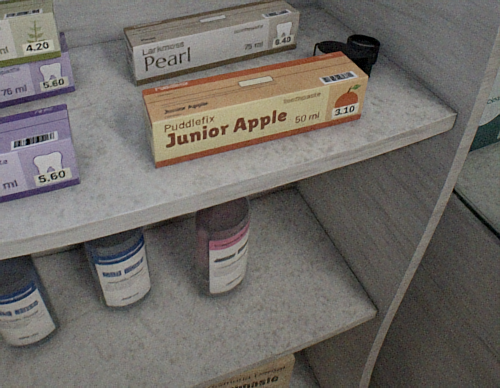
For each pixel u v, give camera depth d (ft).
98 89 1.350
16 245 0.898
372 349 1.792
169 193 0.996
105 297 1.688
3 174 0.942
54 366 1.542
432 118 1.185
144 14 1.610
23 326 1.499
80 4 1.516
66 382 1.497
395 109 1.227
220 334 1.655
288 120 1.117
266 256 1.975
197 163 1.074
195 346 1.613
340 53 1.229
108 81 1.386
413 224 1.442
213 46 1.394
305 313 1.715
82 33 1.566
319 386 2.383
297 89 1.089
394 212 1.542
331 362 2.188
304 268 1.909
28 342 1.553
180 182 1.023
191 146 1.061
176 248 2.028
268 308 1.748
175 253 2.005
